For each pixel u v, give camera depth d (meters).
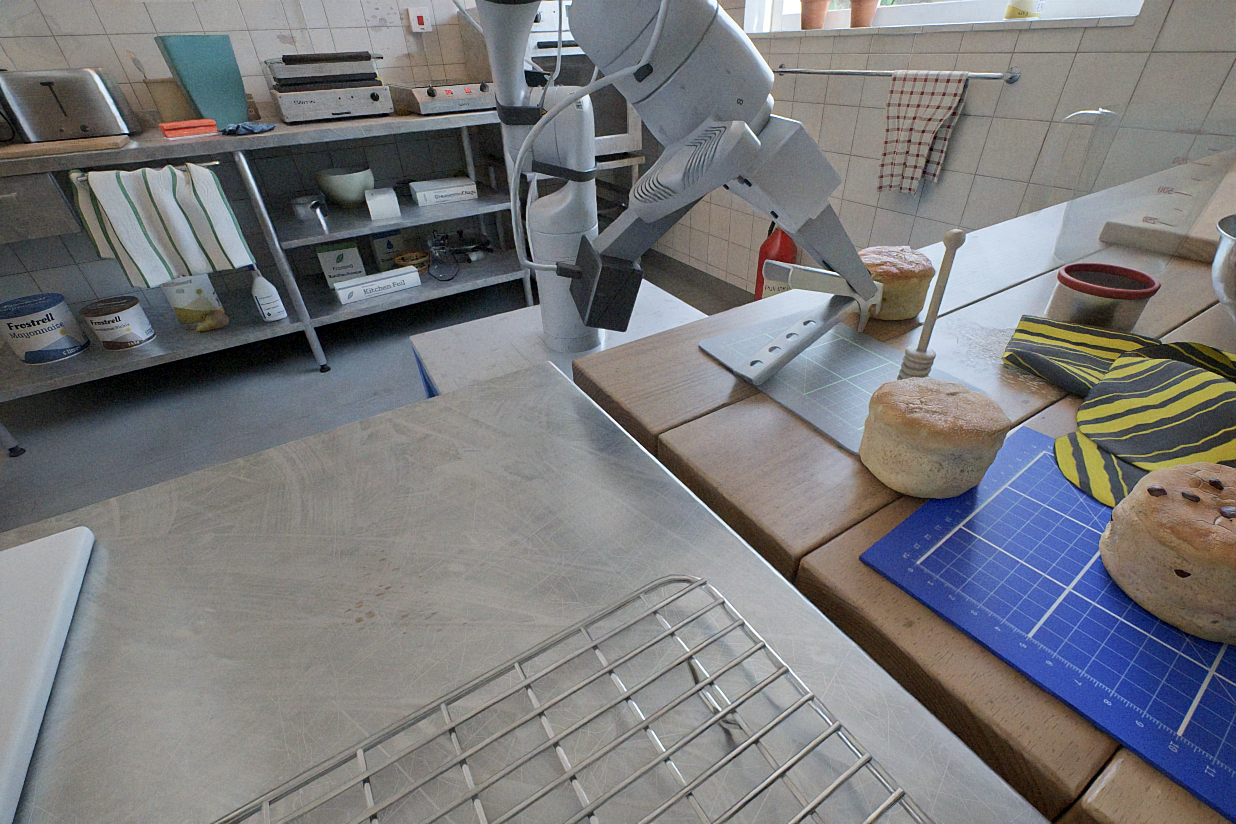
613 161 2.538
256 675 0.234
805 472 0.328
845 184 1.980
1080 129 1.371
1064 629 0.234
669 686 0.223
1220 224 0.440
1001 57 1.460
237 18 2.115
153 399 2.177
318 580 0.274
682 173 0.308
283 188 2.444
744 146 0.285
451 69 2.569
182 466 1.812
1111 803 0.184
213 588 0.273
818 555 0.276
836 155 1.972
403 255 2.585
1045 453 0.329
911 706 0.213
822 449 0.345
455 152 2.747
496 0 0.515
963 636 0.236
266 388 2.215
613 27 0.285
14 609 0.252
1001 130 1.515
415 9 2.365
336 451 0.362
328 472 0.345
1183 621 0.225
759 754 0.201
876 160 1.850
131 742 0.213
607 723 0.212
